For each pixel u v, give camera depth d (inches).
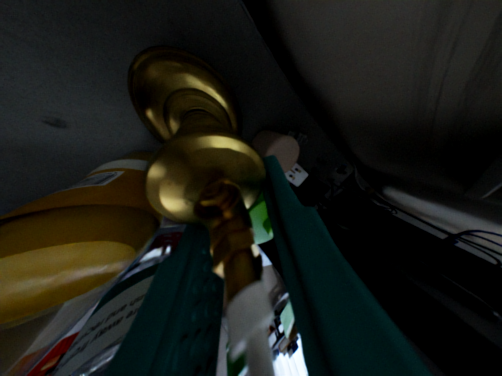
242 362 4.95
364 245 7.47
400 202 39.47
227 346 5.36
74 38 5.37
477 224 25.89
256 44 7.16
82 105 6.01
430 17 5.40
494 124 7.86
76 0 5.15
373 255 6.77
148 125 5.84
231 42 6.71
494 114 7.42
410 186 21.64
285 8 7.29
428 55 6.17
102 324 5.33
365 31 6.29
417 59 6.38
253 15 8.75
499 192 12.56
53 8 5.12
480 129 8.31
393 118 9.65
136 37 5.68
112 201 3.90
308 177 15.27
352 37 6.65
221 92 6.01
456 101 7.34
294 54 9.05
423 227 48.88
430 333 5.55
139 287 5.91
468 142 9.36
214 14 6.16
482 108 7.32
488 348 5.03
